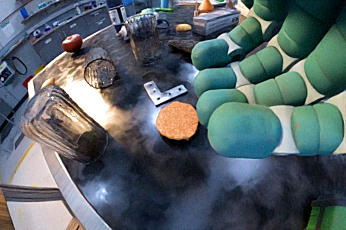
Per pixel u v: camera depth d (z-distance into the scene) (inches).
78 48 14.90
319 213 2.57
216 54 2.18
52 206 25.93
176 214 4.23
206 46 2.17
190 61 10.23
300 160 4.82
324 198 2.86
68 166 5.44
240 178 4.86
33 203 24.67
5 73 38.13
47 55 58.30
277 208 3.78
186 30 15.03
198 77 2.23
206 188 4.77
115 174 5.27
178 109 6.48
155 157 5.73
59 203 27.09
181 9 26.03
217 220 3.95
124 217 4.14
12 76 44.58
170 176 5.18
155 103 7.46
